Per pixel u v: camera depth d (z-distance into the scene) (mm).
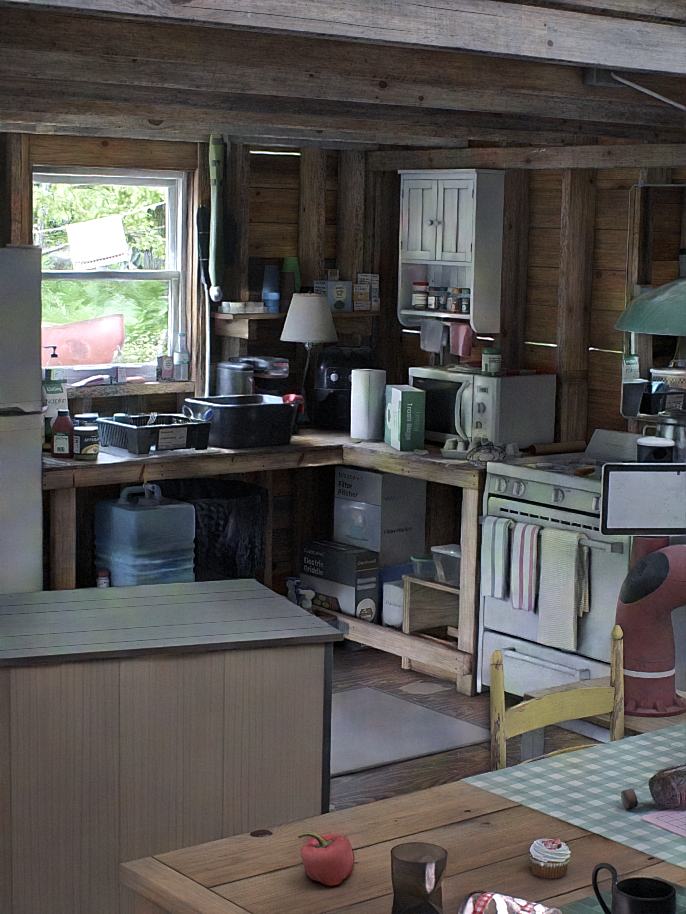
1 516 5935
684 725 3592
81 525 7104
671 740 3484
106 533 6395
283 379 7245
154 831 3371
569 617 5968
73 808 3301
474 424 6808
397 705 6377
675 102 4183
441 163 7387
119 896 3362
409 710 6314
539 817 3018
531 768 3287
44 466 6186
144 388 7205
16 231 6747
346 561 7184
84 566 7127
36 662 3225
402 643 6756
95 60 4095
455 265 7418
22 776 3253
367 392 7034
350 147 7669
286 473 7913
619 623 3821
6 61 3951
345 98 4576
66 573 6301
